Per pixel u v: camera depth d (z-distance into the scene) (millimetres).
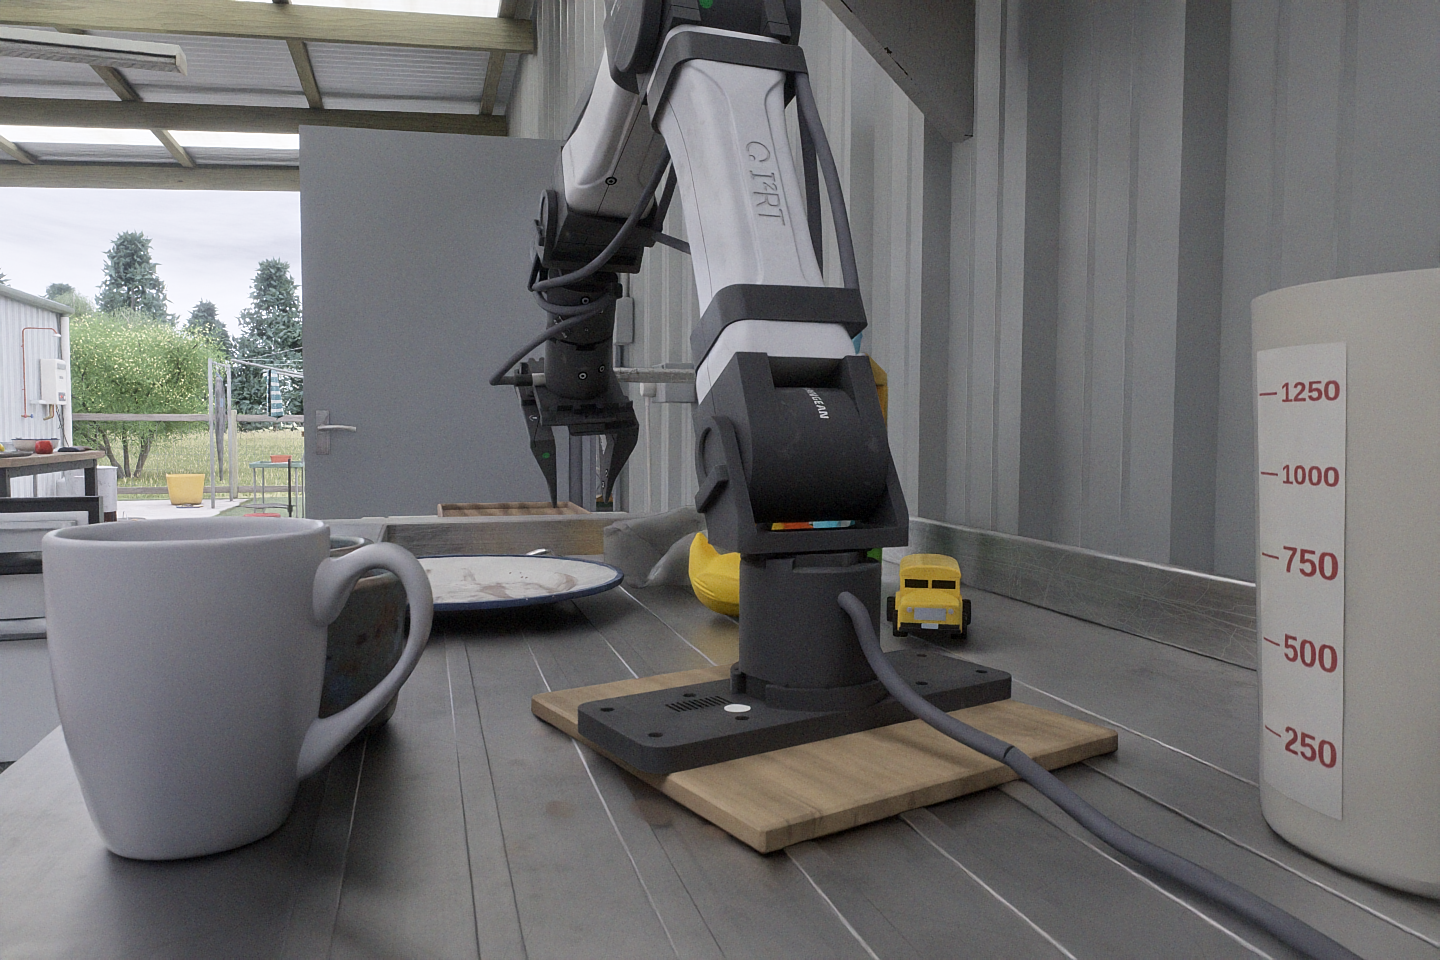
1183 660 587
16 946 260
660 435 2339
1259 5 666
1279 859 313
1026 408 890
